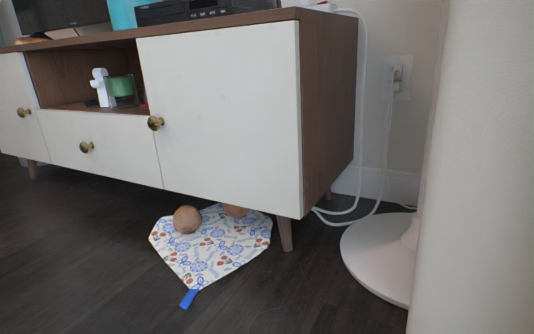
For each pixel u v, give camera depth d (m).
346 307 0.558
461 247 0.189
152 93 0.701
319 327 0.522
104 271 0.697
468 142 0.171
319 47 0.586
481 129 0.164
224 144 0.645
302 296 0.589
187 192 0.755
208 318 0.555
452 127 0.178
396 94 0.812
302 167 0.593
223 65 0.582
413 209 0.863
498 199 0.165
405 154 0.856
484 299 0.184
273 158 0.595
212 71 0.599
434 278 0.212
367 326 0.517
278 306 0.570
